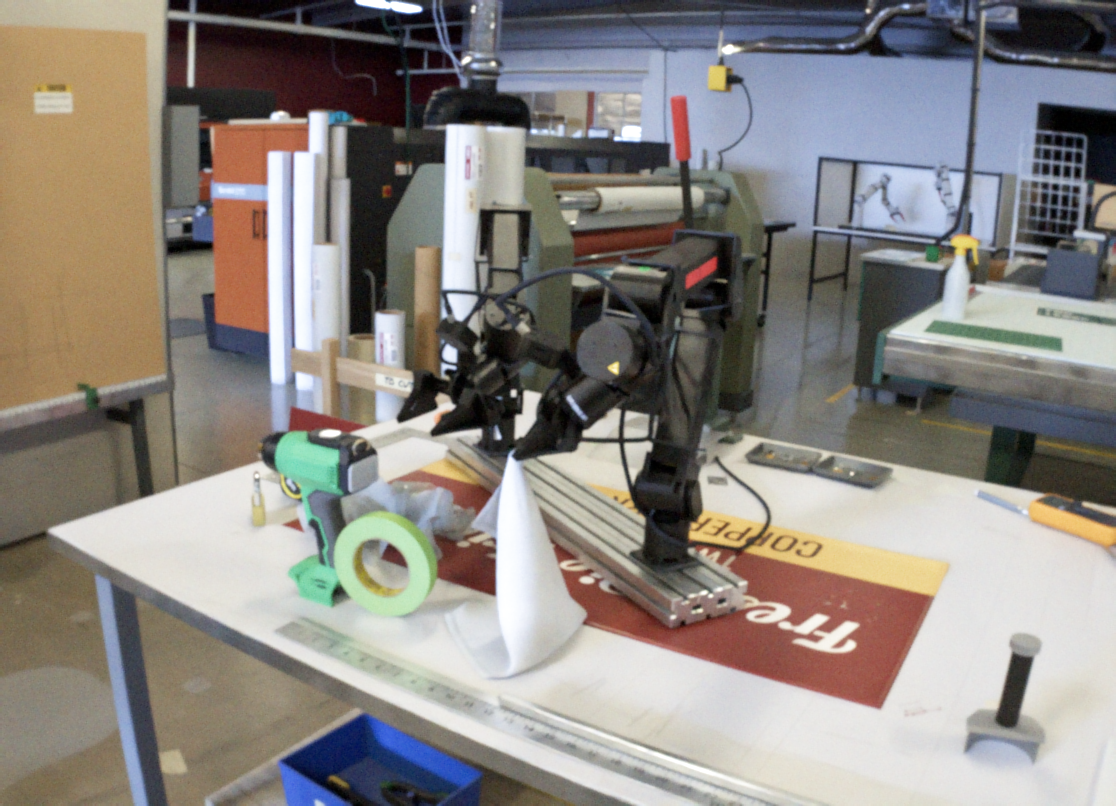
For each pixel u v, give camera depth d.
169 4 13.754
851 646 1.156
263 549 1.357
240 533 1.406
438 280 3.269
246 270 5.899
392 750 1.783
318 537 1.212
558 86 17.050
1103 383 2.662
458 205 2.853
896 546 1.473
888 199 9.892
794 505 1.638
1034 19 12.681
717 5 15.197
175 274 10.019
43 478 3.307
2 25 2.738
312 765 1.710
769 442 1.995
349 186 5.495
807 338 7.893
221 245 5.989
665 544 1.253
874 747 0.945
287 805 1.662
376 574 1.303
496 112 7.545
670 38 15.749
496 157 2.968
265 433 4.716
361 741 1.815
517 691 1.036
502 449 1.693
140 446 3.406
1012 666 0.900
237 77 15.223
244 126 5.676
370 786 1.739
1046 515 1.557
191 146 3.565
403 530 1.151
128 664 1.427
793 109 11.547
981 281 6.722
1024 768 0.899
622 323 1.015
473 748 0.948
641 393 5.410
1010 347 2.890
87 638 2.653
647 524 1.265
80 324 3.168
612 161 8.531
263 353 5.955
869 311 5.732
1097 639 1.168
